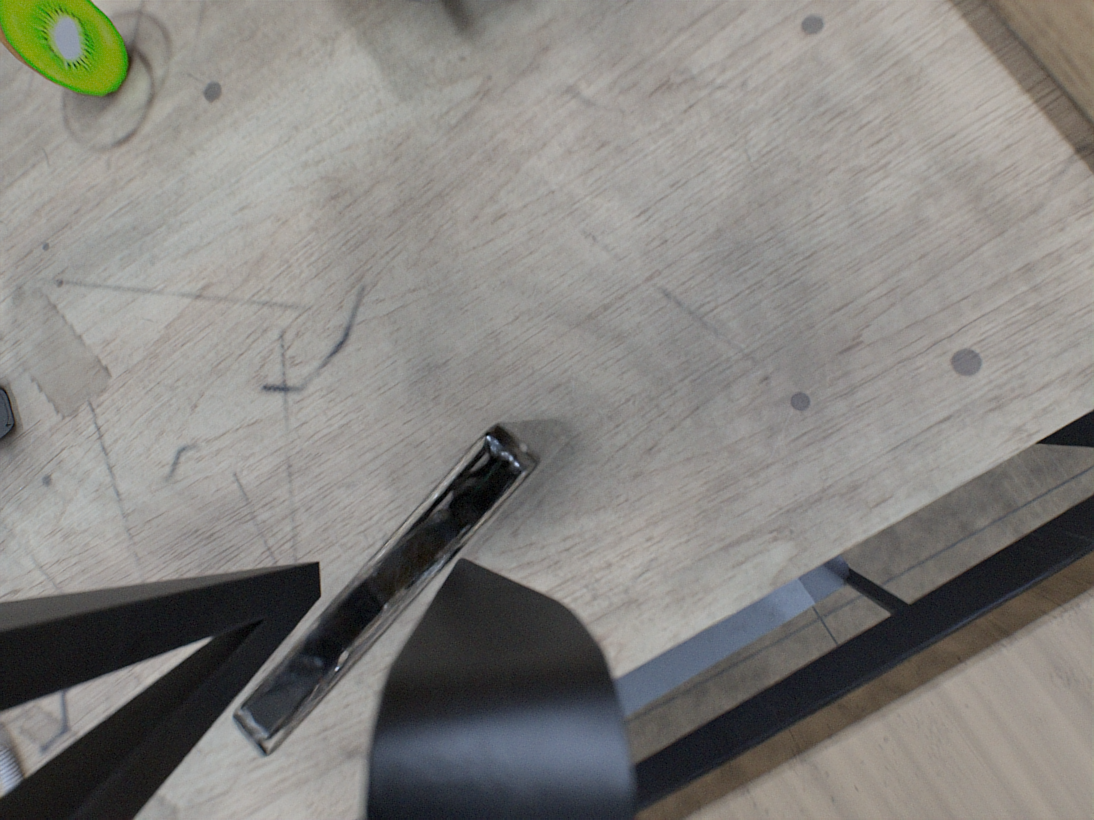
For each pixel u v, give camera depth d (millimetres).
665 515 198
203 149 242
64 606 52
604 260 207
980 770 147
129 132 250
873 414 187
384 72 228
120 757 56
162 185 245
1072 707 143
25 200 259
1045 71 183
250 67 240
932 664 156
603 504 202
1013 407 180
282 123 235
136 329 243
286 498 225
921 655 162
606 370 205
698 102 204
